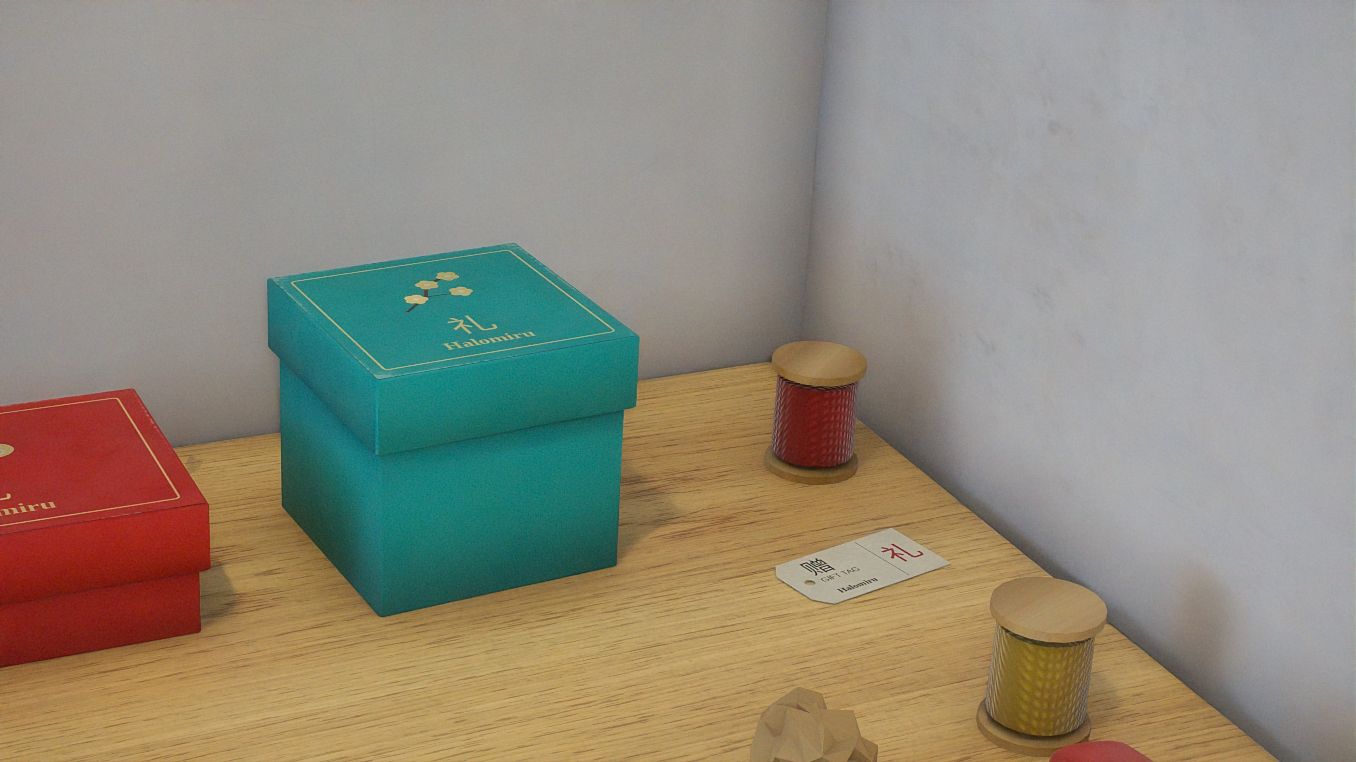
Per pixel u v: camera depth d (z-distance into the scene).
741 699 0.975
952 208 1.143
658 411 1.223
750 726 0.957
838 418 1.148
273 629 1.006
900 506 1.140
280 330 1.058
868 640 1.024
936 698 0.984
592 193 1.208
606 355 1.021
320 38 1.114
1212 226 0.969
